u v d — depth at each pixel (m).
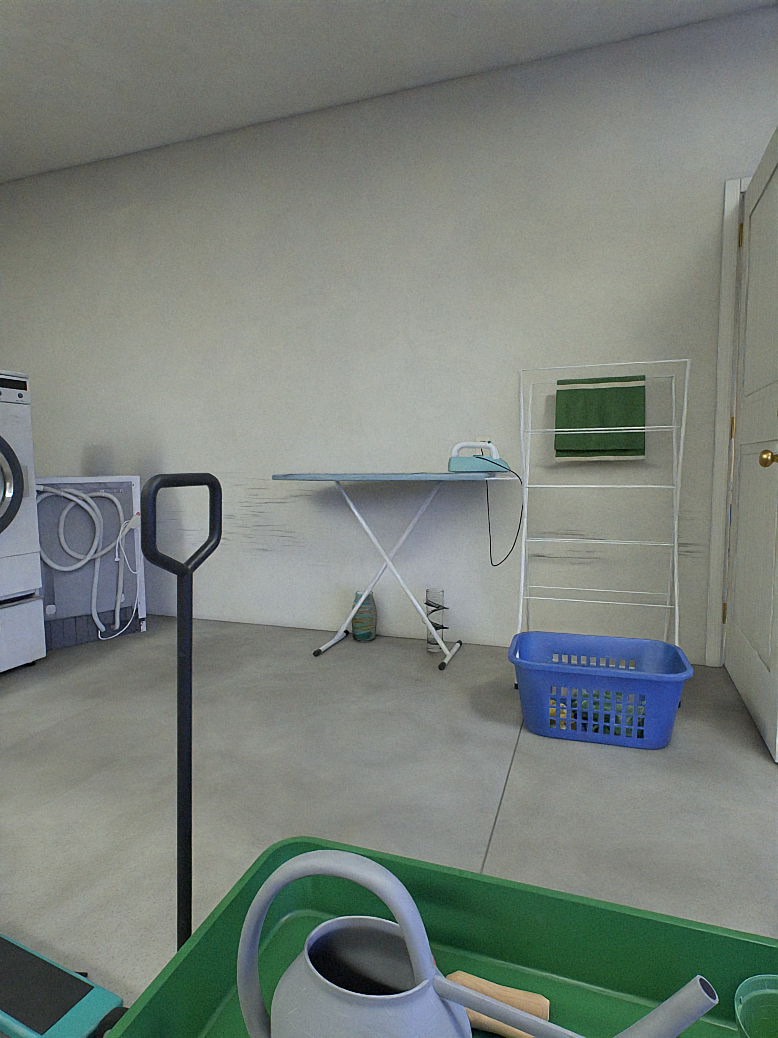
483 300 2.829
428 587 3.052
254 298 3.233
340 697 2.327
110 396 3.620
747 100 2.409
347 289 3.051
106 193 3.494
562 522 2.801
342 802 1.604
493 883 0.815
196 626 3.378
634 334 2.626
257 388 3.278
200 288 3.340
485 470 2.633
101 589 3.107
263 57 2.622
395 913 0.554
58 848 1.423
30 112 3.010
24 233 3.728
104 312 3.577
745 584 2.249
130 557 3.205
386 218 2.949
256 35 2.487
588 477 2.744
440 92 2.808
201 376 3.391
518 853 1.387
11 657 2.597
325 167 3.031
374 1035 0.527
